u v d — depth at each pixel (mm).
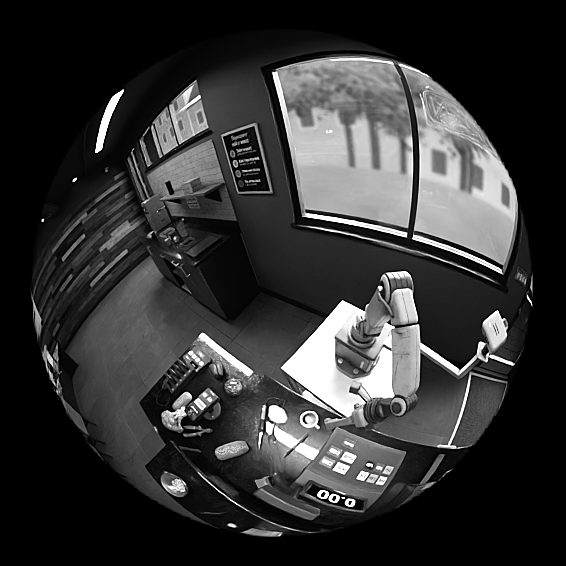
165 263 2507
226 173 1536
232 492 415
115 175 2856
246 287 2305
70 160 807
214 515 209
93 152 1485
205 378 998
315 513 180
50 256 1771
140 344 2237
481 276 723
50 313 1877
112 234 3351
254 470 504
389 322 1530
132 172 3038
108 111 572
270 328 2117
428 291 1104
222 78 815
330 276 1638
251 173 1368
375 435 527
